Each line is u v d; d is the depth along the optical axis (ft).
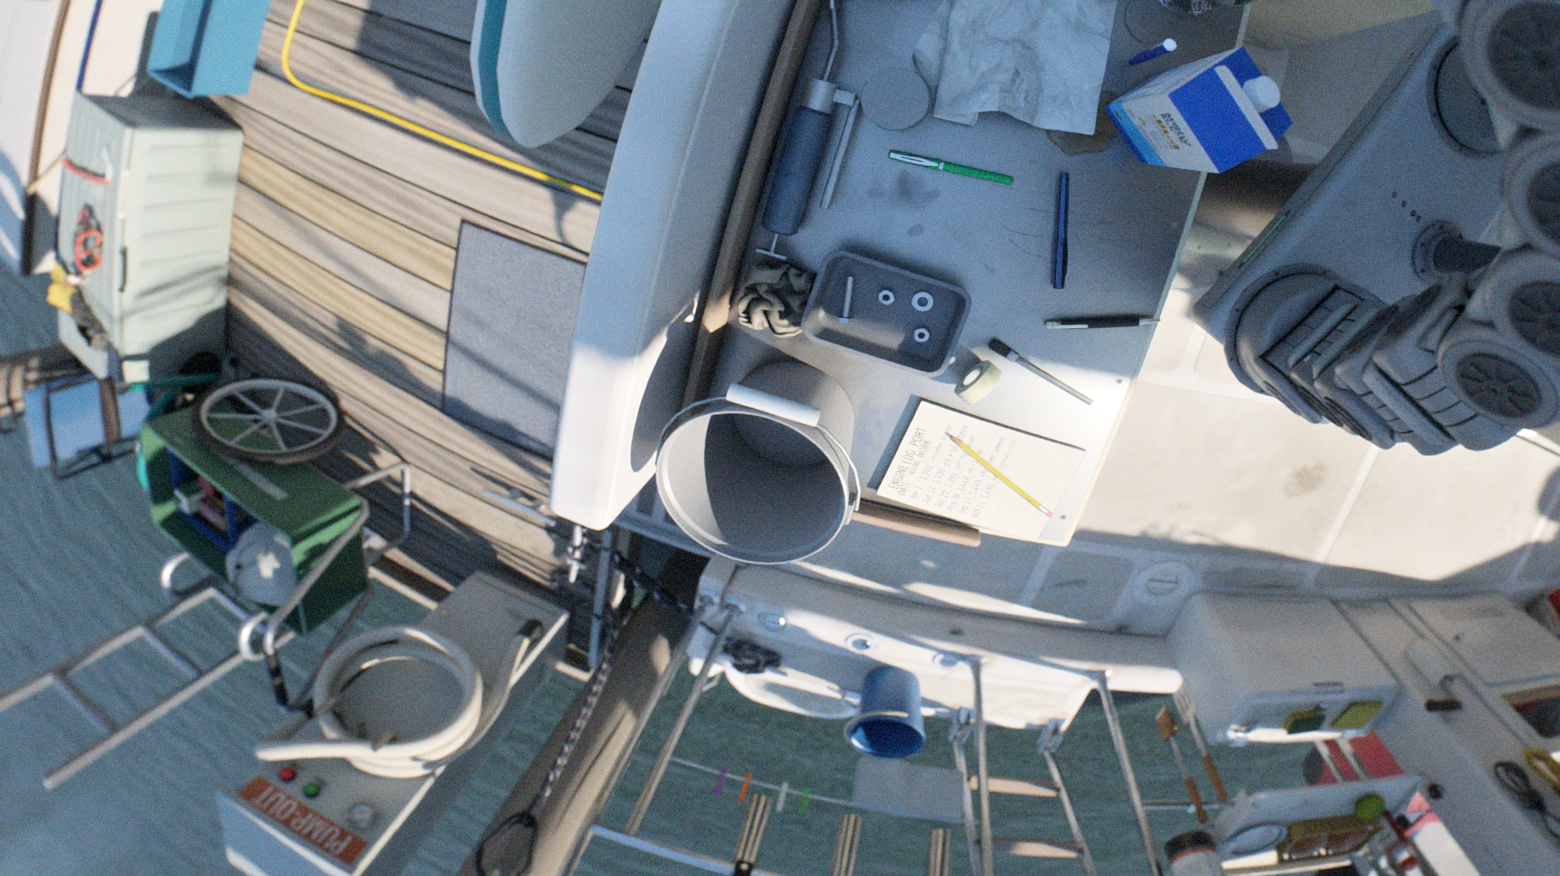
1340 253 2.400
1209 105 1.648
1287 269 2.391
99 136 3.600
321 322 5.124
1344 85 5.280
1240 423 5.164
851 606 4.832
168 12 4.539
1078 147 2.424
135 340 3.779
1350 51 5.292
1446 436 1.180
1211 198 4.122
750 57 2.079
